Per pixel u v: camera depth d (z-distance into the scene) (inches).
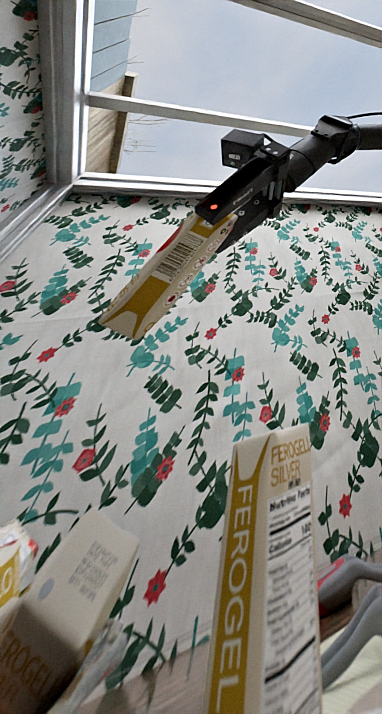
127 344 14.87
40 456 11.13
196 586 9.91
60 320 14.82
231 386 14.78
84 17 14.51
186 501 11.34
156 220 21.64
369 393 16.51
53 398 12.49
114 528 6.03
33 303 15.05
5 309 14.49
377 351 18.68
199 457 12.41
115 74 34.21
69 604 5.07
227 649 4.46
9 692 4.54
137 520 10.63
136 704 7.34
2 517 9.84
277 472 5.96
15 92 13.91
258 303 18.83
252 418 14.01
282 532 5.33
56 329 14.47
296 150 13.29
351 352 18.11
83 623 4.94
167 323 16.23
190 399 13.87
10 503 10.11
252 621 4.56
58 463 11.13
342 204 30.12
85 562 5.51
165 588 9.71
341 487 13.01
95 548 5.70
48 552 9.58
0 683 4.58
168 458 12.11
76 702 4.22
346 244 25.84
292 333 17.93
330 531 11.85
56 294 15.71
